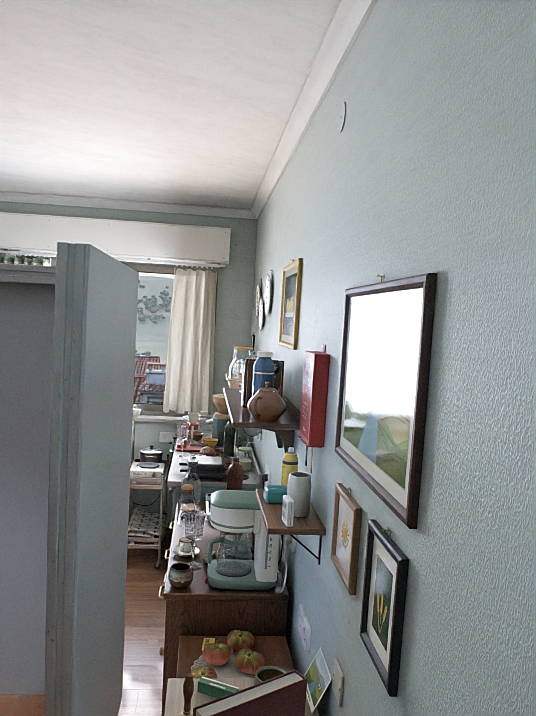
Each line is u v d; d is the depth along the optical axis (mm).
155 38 1774
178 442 4076
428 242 982
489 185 773
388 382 1132
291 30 1678
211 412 4608
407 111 1121
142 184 3836
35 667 1408
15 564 1385
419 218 1030
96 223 4281
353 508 1299
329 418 1668
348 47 1627
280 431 2247
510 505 680
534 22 674
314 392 1702
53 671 862
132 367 1335
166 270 4627
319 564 1686
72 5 1597
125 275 1159
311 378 1718
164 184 3801
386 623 1064
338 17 1562
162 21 1666
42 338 1352
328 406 1689
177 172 3460
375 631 1125
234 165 3228
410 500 963
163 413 4667
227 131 2642
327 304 1777
